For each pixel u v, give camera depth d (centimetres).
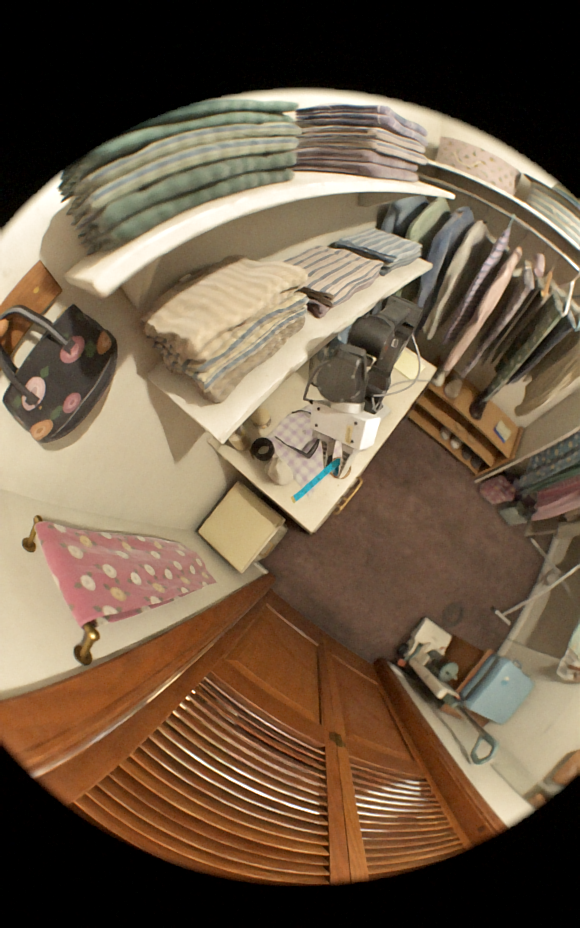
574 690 37.3
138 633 32.8
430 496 163.5
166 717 24.3
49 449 29.8
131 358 36.2
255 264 29.2
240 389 39.4
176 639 38.1
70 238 8.5
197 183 7.6
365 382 36.3
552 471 80.4
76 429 34.1
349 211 40.6
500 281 40.7
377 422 38.9
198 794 12.2
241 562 102.0
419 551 155.1
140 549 46.2
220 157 5.6
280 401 88.0
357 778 29.0
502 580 144.9
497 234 41.2
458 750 44.9
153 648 31.0
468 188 26.5
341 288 37.8
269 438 84.6
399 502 163.5
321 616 148.3
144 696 21.4
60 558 22.2
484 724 79.0
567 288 33.7
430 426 167.9
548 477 89.8
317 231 42.6
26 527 23.9
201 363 29.4
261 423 81.2
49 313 15.4
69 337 18.0
